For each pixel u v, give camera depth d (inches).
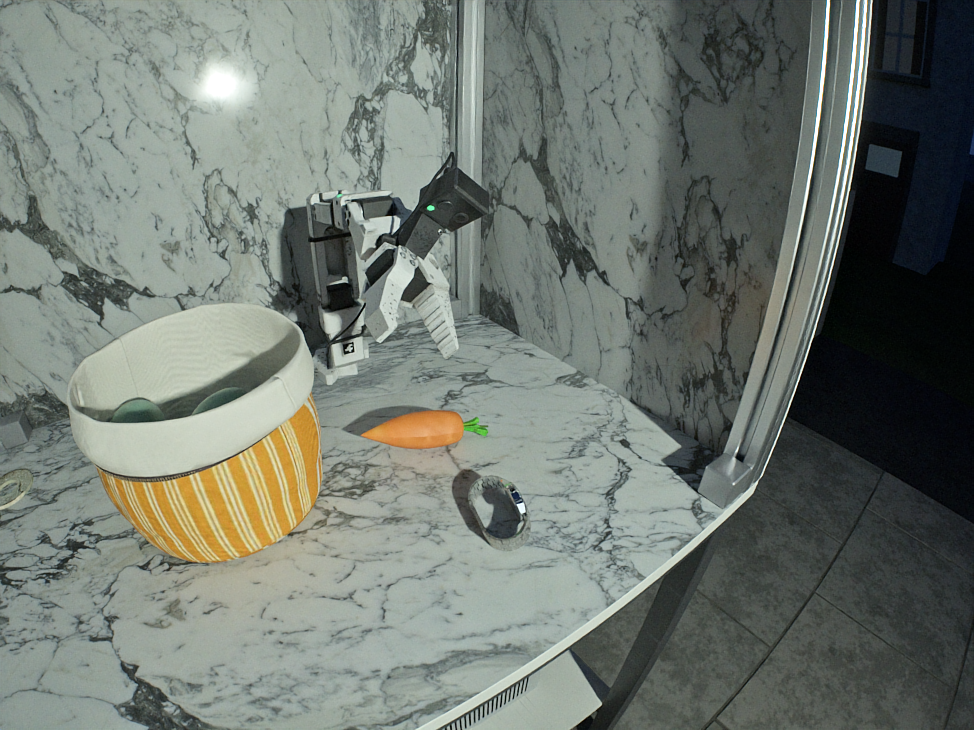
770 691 37.65
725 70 14.60
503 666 11.81
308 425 15.80
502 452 20.44
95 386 14.05
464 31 24.01
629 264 21.87
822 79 10.80
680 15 15.04
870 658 38.38
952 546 50.26
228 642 11.61
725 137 15.74
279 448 14.14
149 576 13.16
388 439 19.34
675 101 16.91
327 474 18.75
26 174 15.06
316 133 23.60
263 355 19.21
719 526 19.23
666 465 19.70
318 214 19.23
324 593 13.68
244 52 19.19
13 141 13.97
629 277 22.10
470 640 12.55
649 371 22.69
